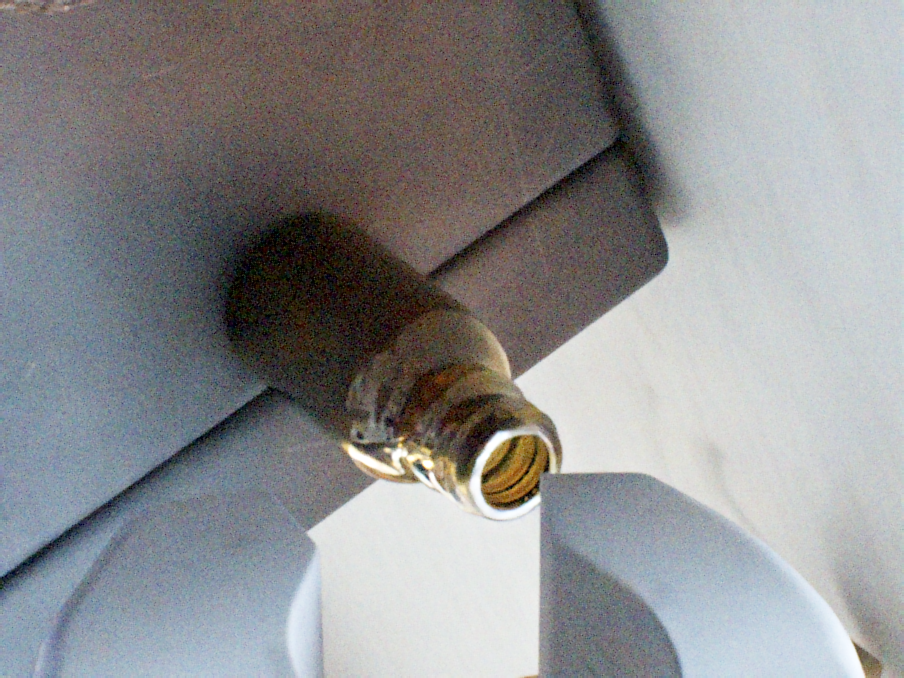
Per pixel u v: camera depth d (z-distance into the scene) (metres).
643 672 0.241
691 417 0.498
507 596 0.758
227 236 0.382
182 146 0.371
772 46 0.359
